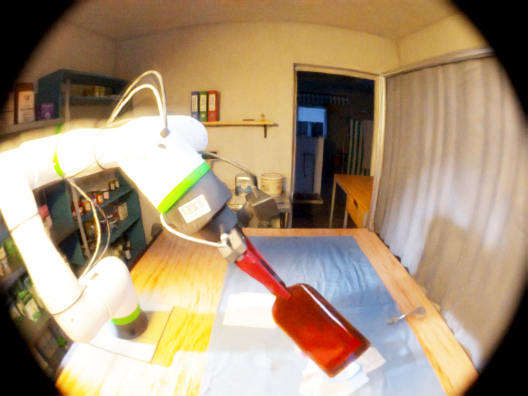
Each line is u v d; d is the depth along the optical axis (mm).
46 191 1355
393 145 1205
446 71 657
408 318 726
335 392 487
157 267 1058
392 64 2125
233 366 590
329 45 2099
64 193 1360
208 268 1082
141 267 1043
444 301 701
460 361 466
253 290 944
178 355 608
